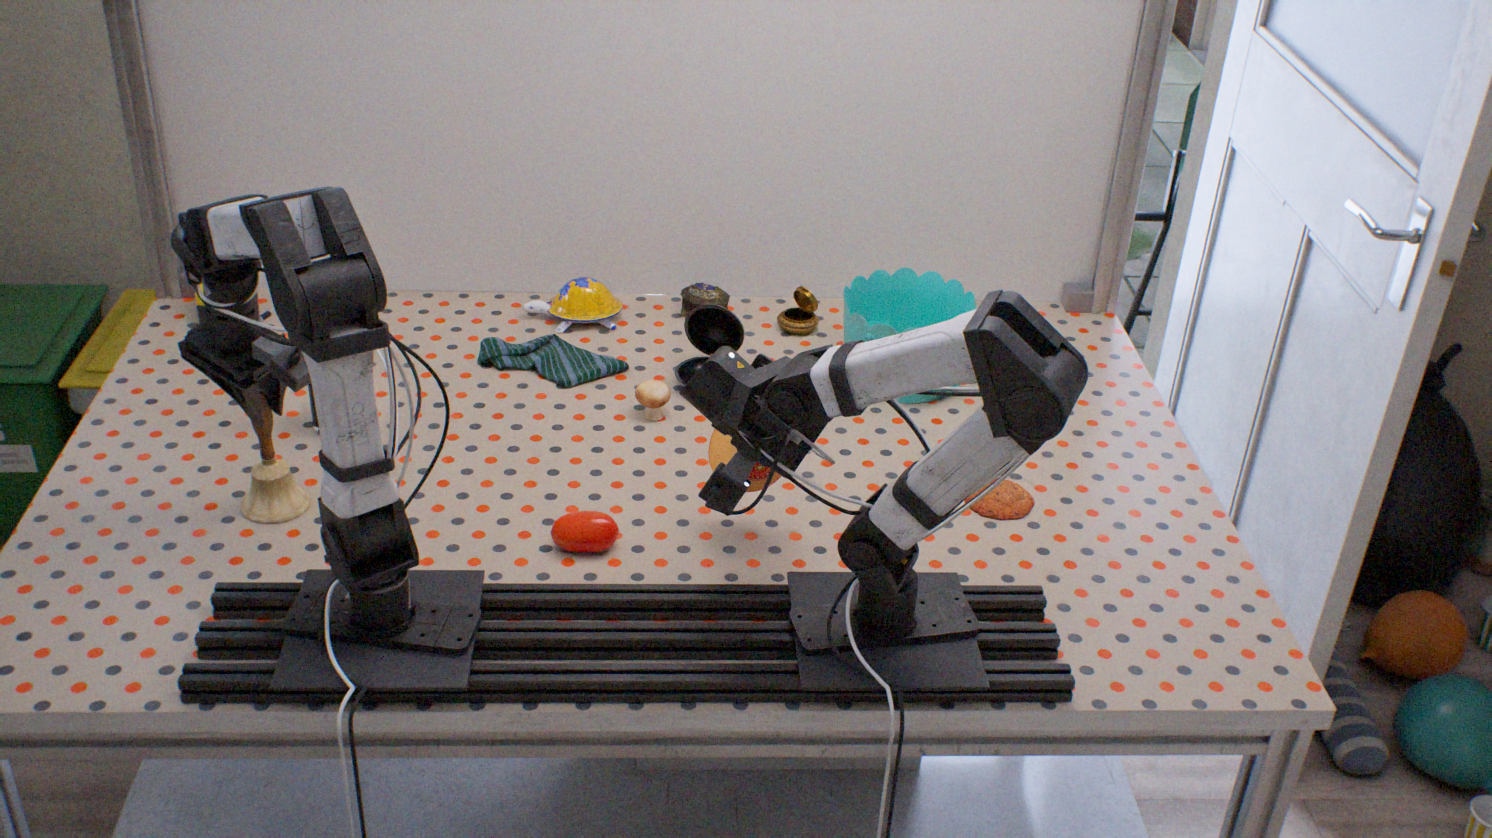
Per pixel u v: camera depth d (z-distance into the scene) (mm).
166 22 2109
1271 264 2640
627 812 2170
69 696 1549
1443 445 2895
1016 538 1862
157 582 1712
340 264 1423
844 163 2274
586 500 1889
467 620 1609
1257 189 2735
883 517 1538
